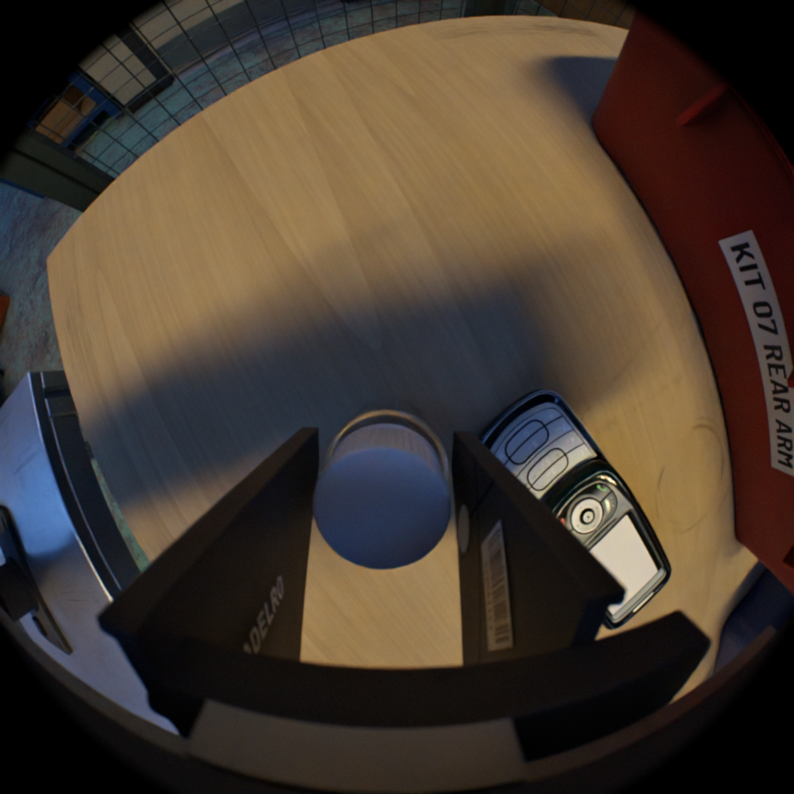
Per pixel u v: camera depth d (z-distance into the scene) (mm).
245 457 152
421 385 150
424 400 150
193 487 154
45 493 174
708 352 147
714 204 87
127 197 143
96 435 153
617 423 150
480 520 64
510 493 51
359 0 914
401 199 144
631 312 146
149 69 751
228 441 152
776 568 94
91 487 215
